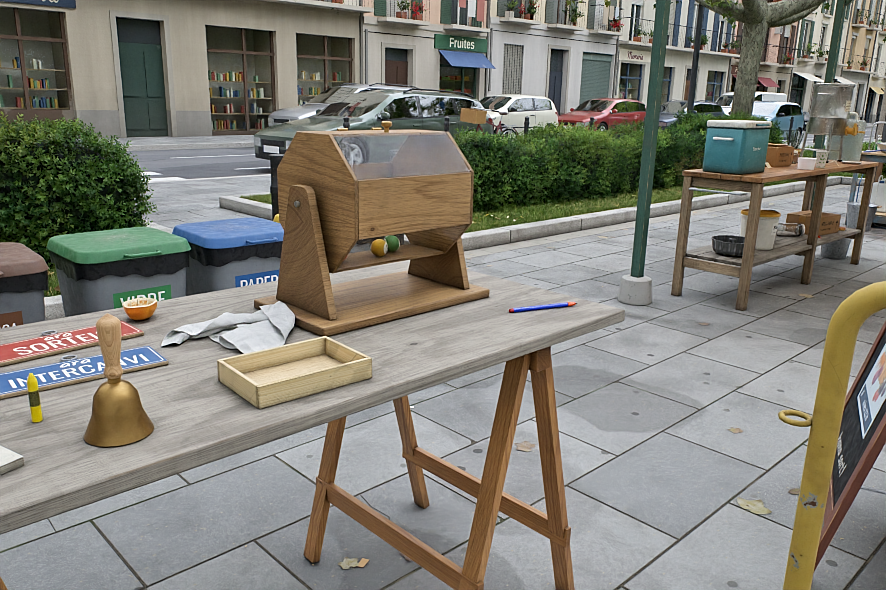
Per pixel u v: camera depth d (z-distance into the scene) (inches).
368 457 97.82
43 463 34.57
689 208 177.71
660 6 159.13
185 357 48.81
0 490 32.17
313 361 48.08
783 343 148.81
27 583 71.35
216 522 82.22
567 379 126.87
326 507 74.83
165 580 72.24
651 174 168.91
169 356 48.92
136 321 56.18
